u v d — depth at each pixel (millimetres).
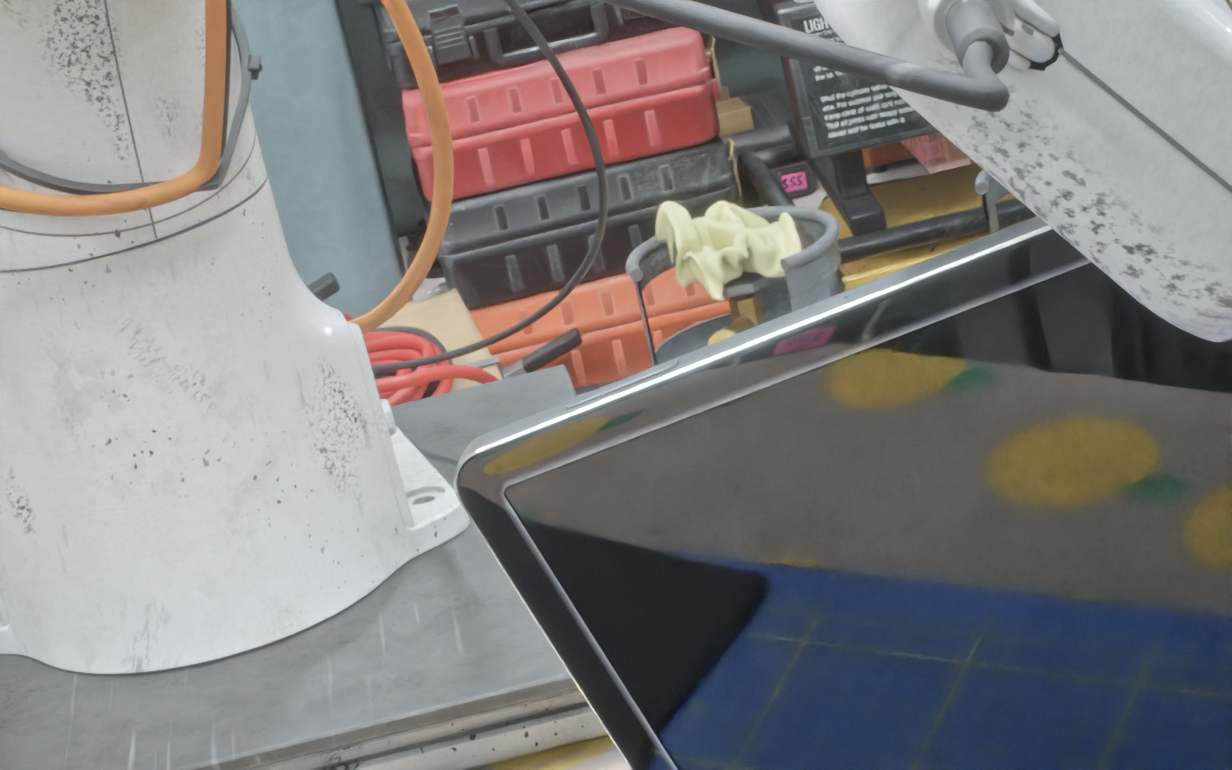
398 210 4631
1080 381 474
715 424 493
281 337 913
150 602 904
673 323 2961
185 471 896
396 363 1069
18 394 902
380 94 4558
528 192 2894
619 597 517
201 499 899
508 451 503
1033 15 336
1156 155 345
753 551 506
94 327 879
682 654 521
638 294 2389
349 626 912
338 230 3042
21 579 931
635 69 2859
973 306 469
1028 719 514
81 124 854
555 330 2948
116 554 903
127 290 876
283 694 872
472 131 2864
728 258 2347
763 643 516
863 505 496
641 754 535
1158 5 339
